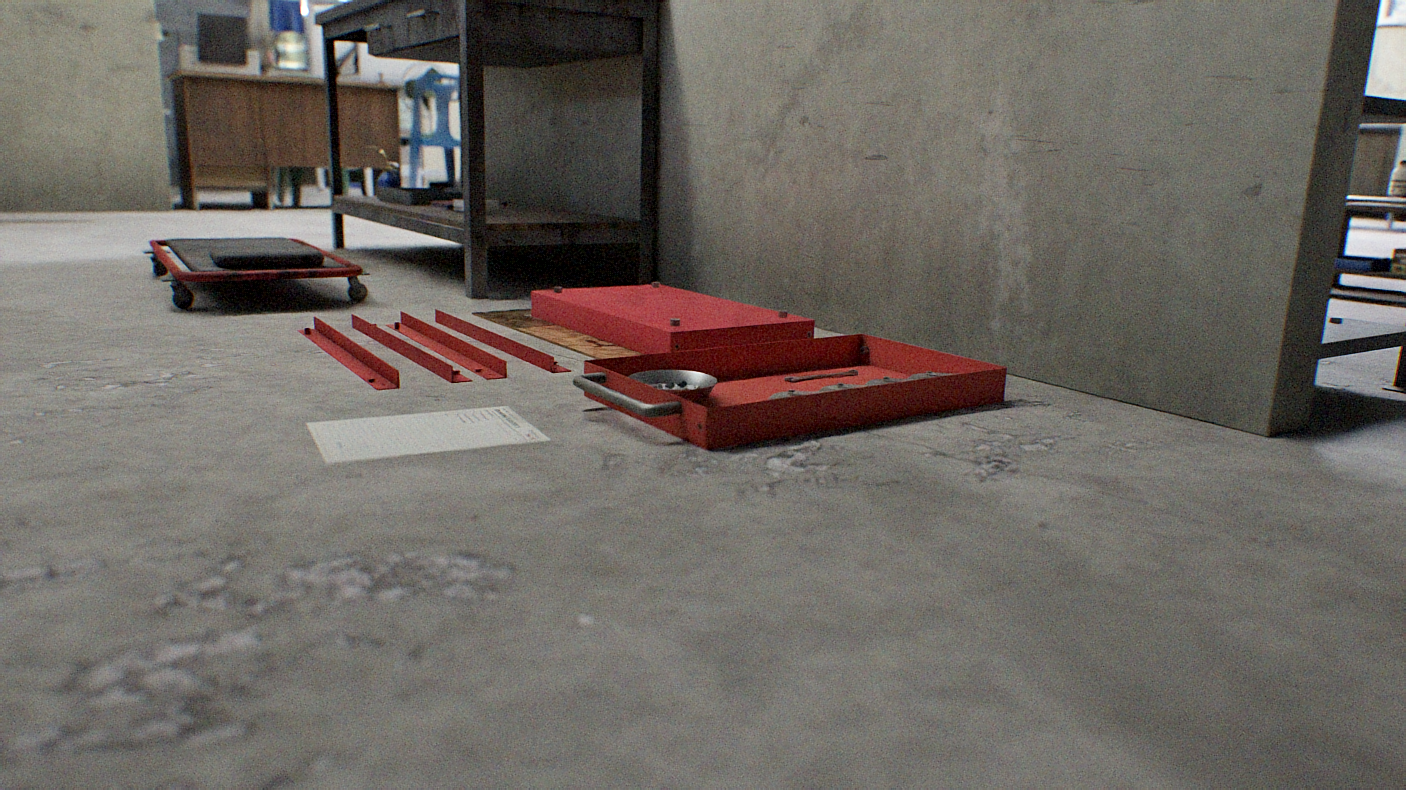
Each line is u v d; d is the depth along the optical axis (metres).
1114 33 1.702
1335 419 1.687
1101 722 0.743
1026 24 1.846
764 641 0.851
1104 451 1.453
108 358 1.852
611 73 3.133
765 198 2.547
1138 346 1.723
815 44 2.332
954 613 0.915
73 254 3.439
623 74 3.073
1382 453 1.489
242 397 1.602
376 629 0.850
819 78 2.332
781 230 2.506
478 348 1.896
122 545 1.008
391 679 0.772
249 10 8.708
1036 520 1.162
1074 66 1.772
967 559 1.041
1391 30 9.521
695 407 1.406
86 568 0.952
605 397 1.496
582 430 1.475
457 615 0.880
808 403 1.484
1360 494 1.295
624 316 2.092
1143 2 1.653
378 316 2.396
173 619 0.856
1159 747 0.714
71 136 5.212
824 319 2.403
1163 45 1.632
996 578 0.996
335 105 3.793
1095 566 1.034
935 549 1.065
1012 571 1.014
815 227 2.397
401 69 7.382
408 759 0.672
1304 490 1.304
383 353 1.974
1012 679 0.801
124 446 1.330
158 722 0.705
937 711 0.751
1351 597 0.978
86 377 1.701
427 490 1.197
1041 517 1.172
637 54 2.906
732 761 0.681
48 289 2.649
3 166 5.083
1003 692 0.781
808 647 0.843
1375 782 0.681
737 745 0.700
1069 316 1.832
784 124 2.455
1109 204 1.742
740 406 1.413
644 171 2.922
